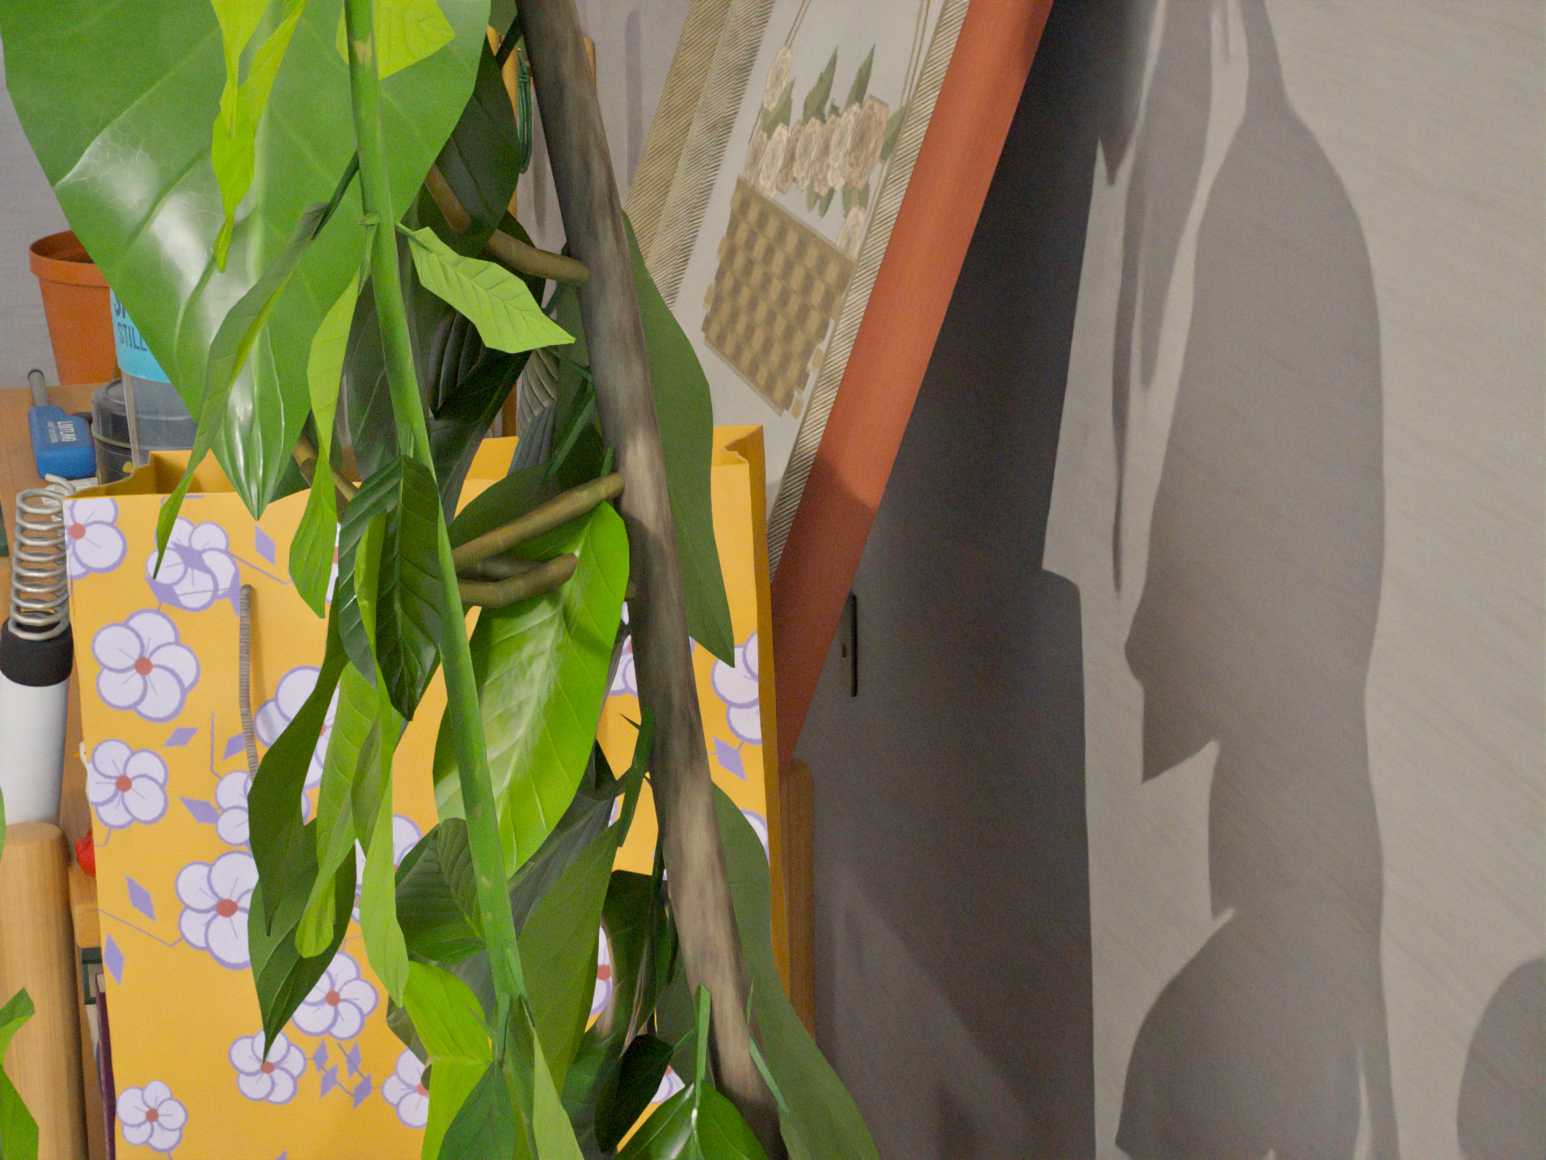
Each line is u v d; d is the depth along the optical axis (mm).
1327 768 1178
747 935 822
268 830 479
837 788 1818
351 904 771
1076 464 1406
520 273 781
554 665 743
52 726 1362
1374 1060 1159
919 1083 1708
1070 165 1385
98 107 680
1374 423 1118
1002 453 1500
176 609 1153
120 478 1449
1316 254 1153
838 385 1291
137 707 1159
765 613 1267
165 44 684
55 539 1323
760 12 1561
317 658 1148
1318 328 1156
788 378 1408
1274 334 1194
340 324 464
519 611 751
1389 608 1118
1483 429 1042
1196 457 1275
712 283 1540
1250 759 1246
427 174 713
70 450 1900
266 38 685
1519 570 1026
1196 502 1278
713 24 1581
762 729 1161
